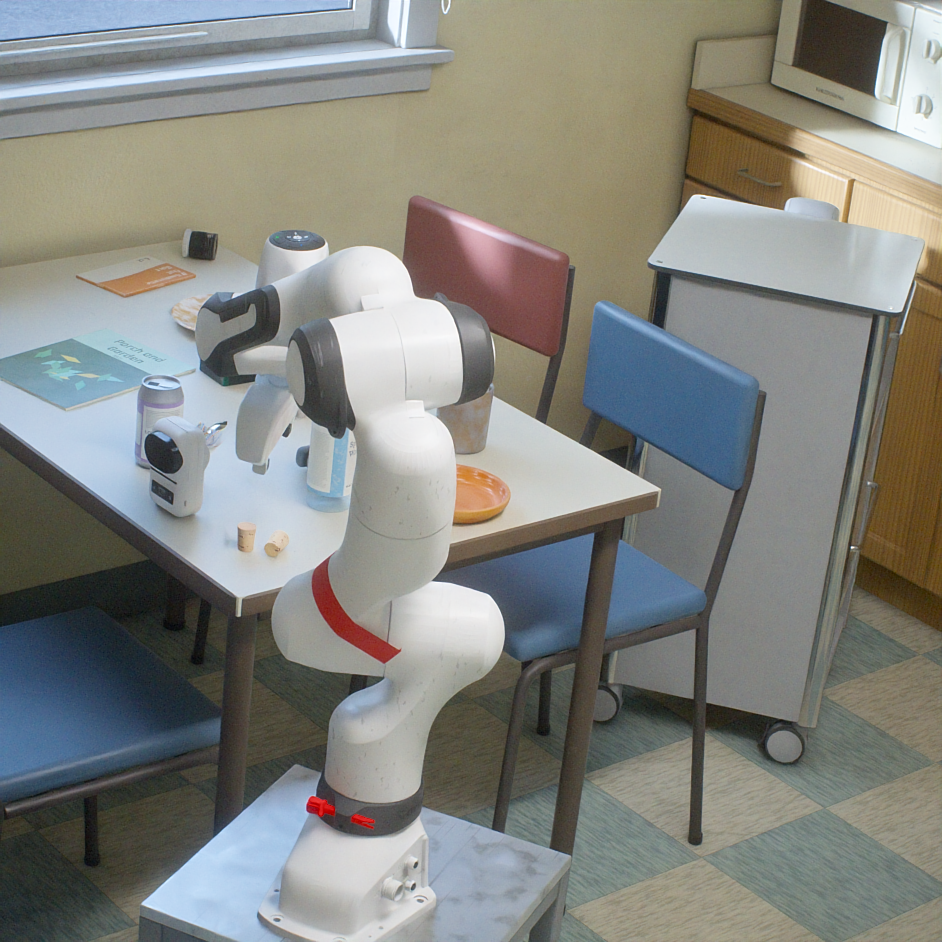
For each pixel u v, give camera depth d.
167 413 3.382
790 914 3.915
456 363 2.514
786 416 4.119
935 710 4.608
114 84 4.092
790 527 4.191
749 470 3.838
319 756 4.219
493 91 4.720
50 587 4.476
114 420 3.564
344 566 2.610
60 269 4.126
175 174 4.309
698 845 4.082
